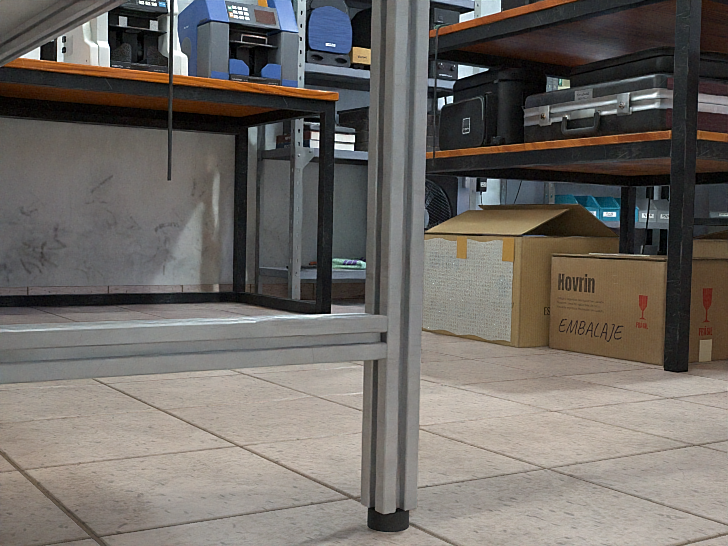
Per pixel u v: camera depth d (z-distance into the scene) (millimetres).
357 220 4324
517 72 2866
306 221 4186
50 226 3605
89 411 1600
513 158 2669
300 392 1832
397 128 975
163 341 849
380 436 992
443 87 4132
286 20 3375
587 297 2506
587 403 1782
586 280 2508
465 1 4173
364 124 4006
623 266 2409
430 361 2308
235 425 1515
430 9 4118
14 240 3538
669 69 2367
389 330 982
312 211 4199
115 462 1262
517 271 2610
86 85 2899
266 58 3423
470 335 2789
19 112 3383
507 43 3042
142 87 2992
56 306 3582
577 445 1426
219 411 1626
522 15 2636
